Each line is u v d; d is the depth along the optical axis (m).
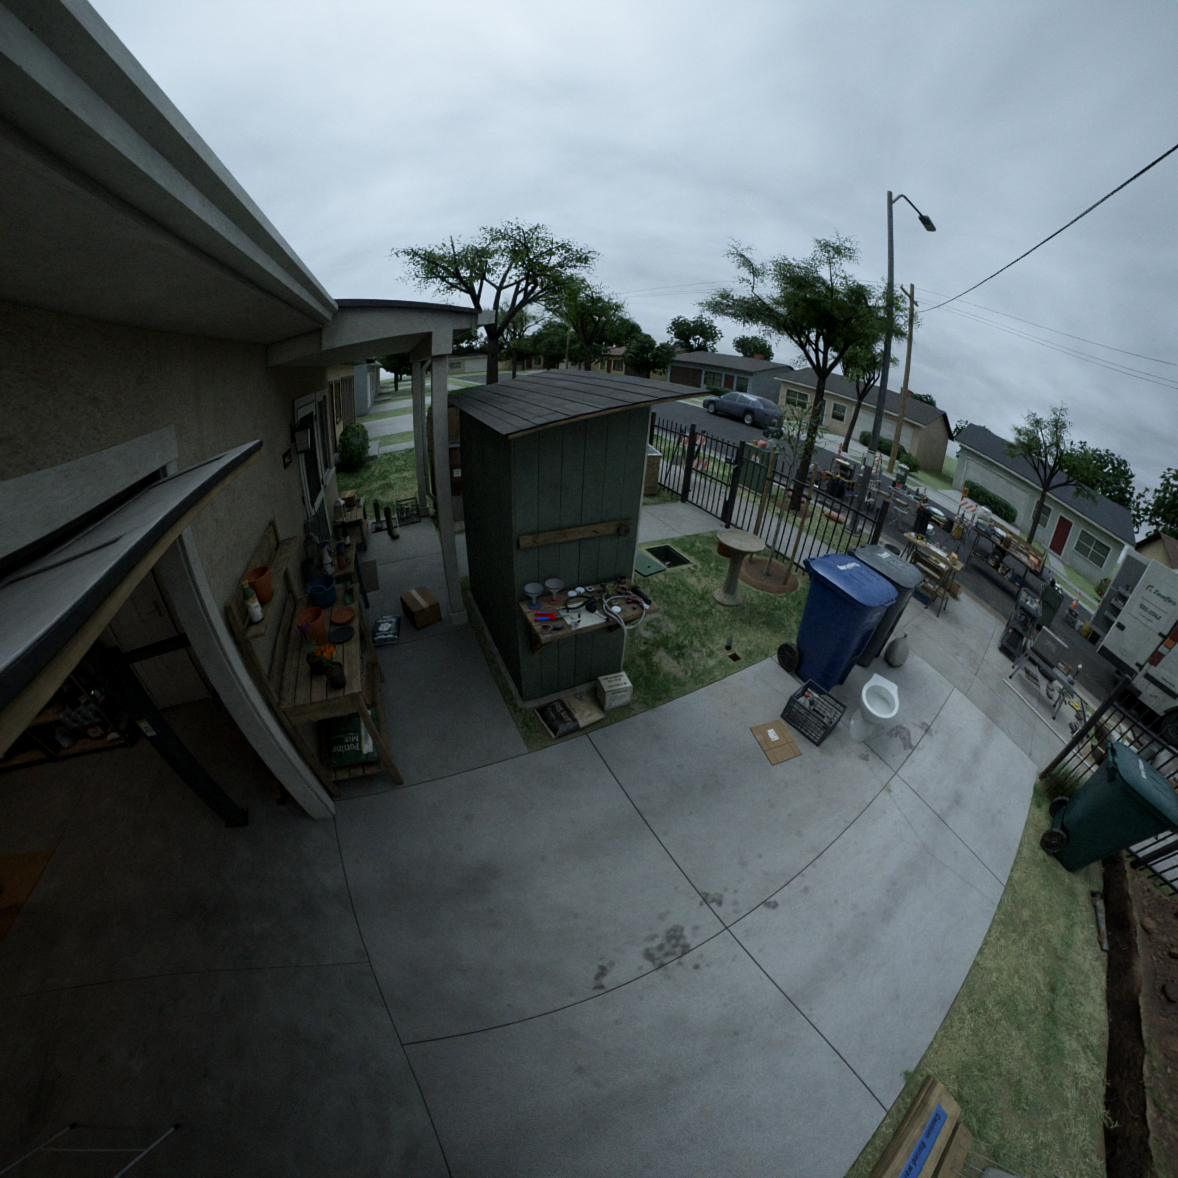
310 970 0.899
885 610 2.663
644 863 1.870
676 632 3.608
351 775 1.898
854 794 2.169
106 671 0.684
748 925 1.495
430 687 2.857
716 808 2.179
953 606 4.464
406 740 2.417
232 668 1.135
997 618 4.316
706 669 3.230
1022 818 1.510
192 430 0.830
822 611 2.813
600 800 2.218
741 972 1.244
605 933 1.498
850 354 12.644
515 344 16.381
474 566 3.465
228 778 1.699
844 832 1.928
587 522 2.322
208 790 1.240
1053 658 2.374
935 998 0.728
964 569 5.727
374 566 4.262
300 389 2.599
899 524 7.420
